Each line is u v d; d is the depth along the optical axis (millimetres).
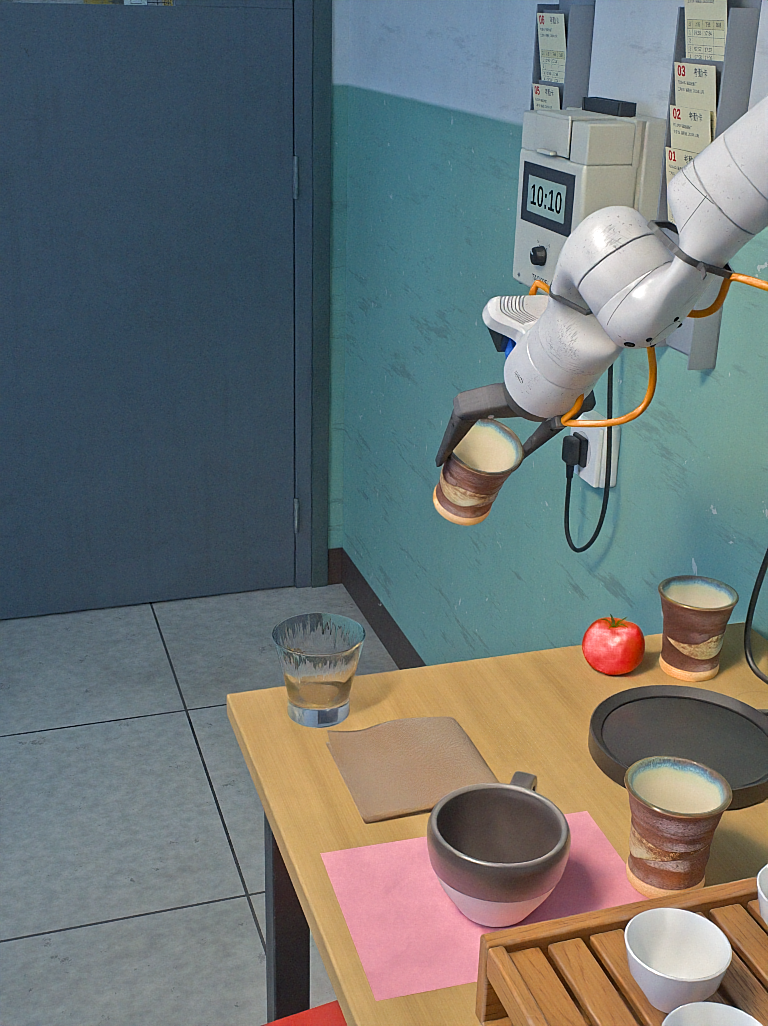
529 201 1620
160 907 2019
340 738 1159
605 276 904
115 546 2938
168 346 2803
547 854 906
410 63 2330
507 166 1957
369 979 889
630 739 1161
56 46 2509
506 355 1128
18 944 1933
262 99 2670
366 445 2840
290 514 3048
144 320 2765
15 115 2532
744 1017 727
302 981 1329
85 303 2712
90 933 1960
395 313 2553
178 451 2900
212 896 2047
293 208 2789
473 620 2290
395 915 952
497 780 1104
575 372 1000
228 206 2730
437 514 2423
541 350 1006
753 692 1278
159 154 2646
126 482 2889
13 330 2685
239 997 1841
